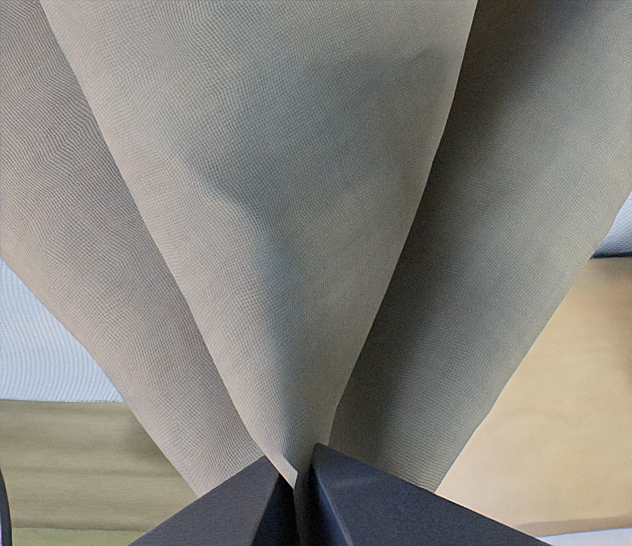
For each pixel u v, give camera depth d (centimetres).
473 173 19.8
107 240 18.1
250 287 15.6
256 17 15.6
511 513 42.0
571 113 19.9
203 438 17.7
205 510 15.2
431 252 19.4
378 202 16.7
